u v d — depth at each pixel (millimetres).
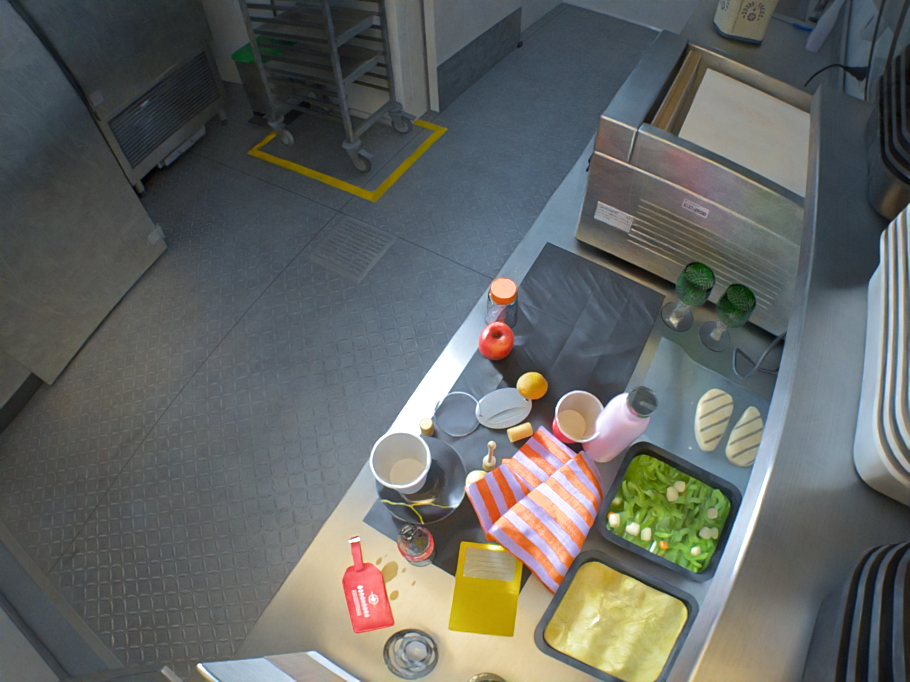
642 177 860
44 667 1315
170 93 2338
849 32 1655
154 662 1385
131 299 2192
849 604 179
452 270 2202
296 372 1971
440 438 879
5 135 1363
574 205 1155
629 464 815
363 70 2229
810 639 212
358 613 724
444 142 2653
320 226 2363
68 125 1537
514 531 751
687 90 935
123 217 1996
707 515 752
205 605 1505
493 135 2676
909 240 256
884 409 220
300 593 746
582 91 2915
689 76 918
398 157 2599
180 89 2383
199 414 1884
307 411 1886
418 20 2290
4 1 1237
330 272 2218
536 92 2903
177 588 1530
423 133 2701
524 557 746
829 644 191
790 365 307
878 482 238
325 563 773
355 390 1926
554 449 859
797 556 236
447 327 2057
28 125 1410
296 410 1889
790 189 780
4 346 1654
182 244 2354
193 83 2440
